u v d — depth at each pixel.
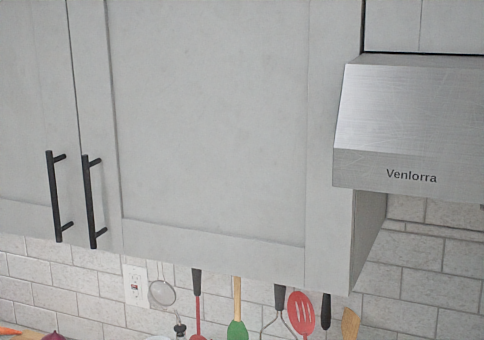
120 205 1.017
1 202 1.125
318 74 0.815
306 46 0.818
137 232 1.018
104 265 1.508
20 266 1.628
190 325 1.454
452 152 0.634
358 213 0.893
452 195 0.644
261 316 1.367
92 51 0.947
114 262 1.492
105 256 1.498
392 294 1.222
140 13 0.903
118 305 1.529
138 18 0.907
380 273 1.219
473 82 0.639
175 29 0.888
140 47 0.920
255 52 0.850
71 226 1.065
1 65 1.038
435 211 1.137
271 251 0.925
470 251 1.133
